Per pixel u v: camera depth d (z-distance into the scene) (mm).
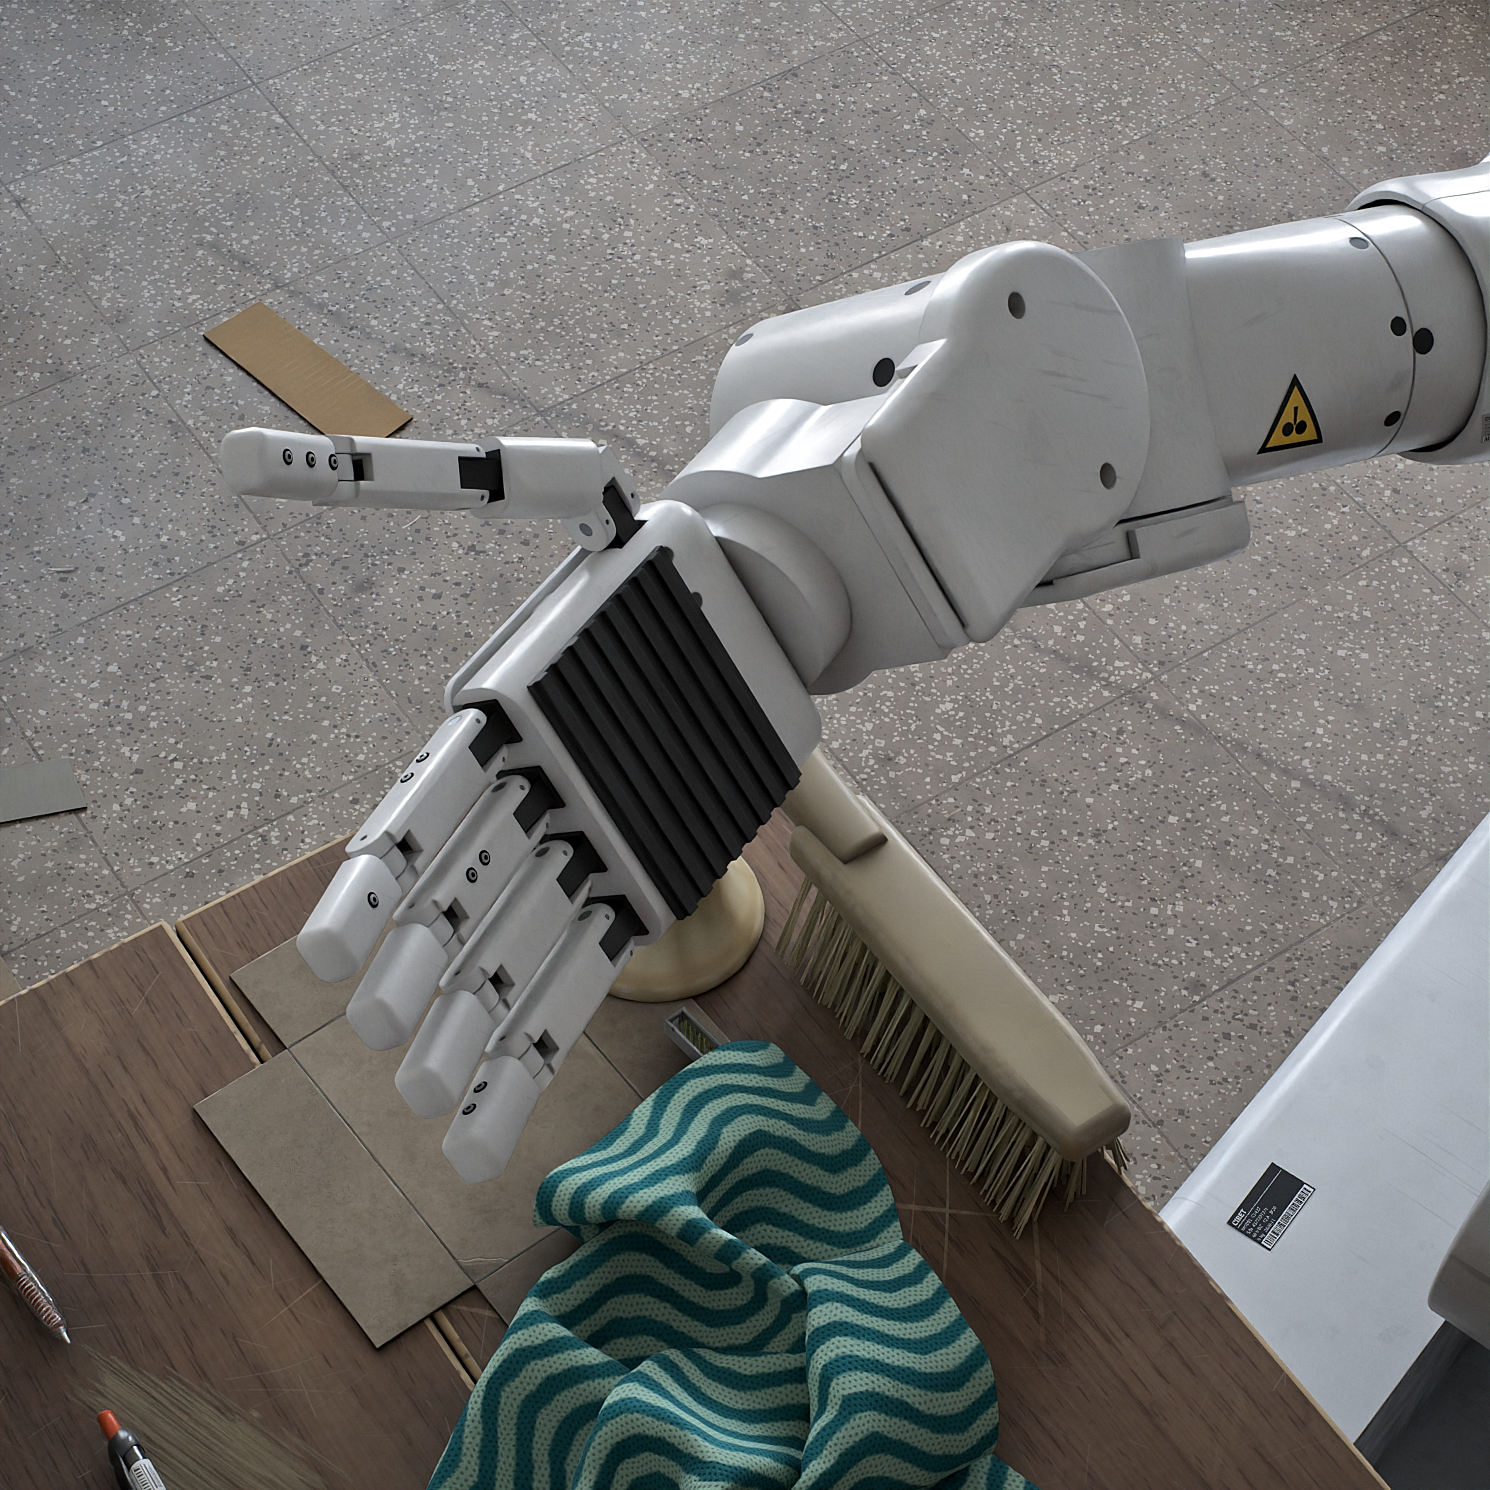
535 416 2466
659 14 2790
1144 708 2282
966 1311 1024
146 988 1102
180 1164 1057
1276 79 2742
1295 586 2360
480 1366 1010
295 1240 1036
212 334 2517
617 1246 1015
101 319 2532
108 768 2236
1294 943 2150
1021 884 2179
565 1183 1010
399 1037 652
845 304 812
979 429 760
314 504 671
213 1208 1046
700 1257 1024
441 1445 992
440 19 2783
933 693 2289
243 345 2509
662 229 2608
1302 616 2341
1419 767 2250
